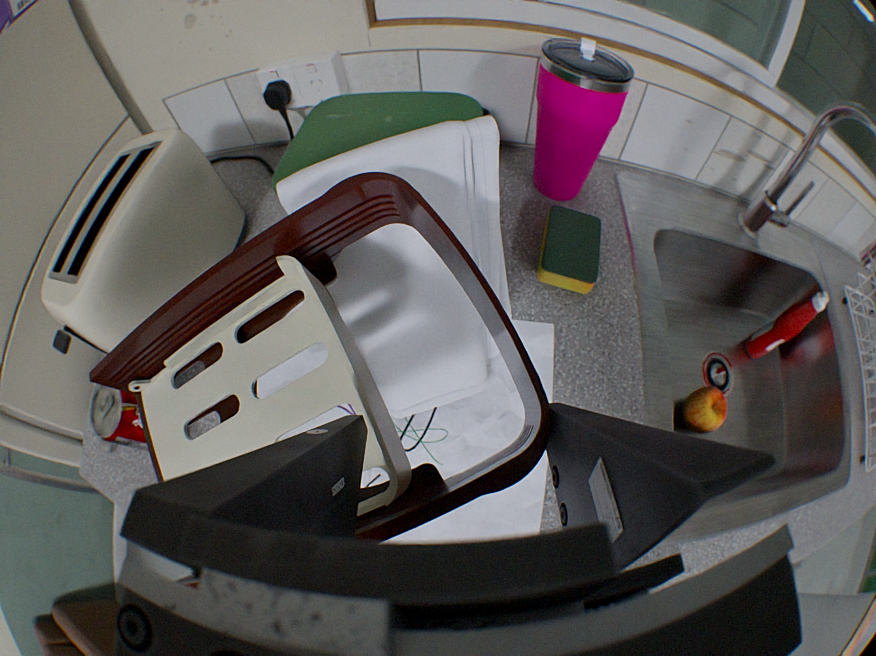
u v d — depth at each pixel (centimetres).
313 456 8.2
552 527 29.2
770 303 49.2
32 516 50.2
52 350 32.6
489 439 33.1
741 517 25.5
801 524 22.1
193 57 34.9
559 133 33.6
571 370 35.3
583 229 38.4
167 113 44.6
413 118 28.8
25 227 24.3
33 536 46.4
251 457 7.1
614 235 41.7
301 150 28.2
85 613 49.0
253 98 44.1
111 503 99.5
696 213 42.6
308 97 41.0
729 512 26.2
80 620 42.1
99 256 22.4
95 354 42.8
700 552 25.2
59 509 67.0
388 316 25.0
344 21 32.6
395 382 29.2
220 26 30.8
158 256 29.6
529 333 37.1
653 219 42.3
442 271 23.6
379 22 35.2
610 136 43.3
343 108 30.5
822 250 39.3
